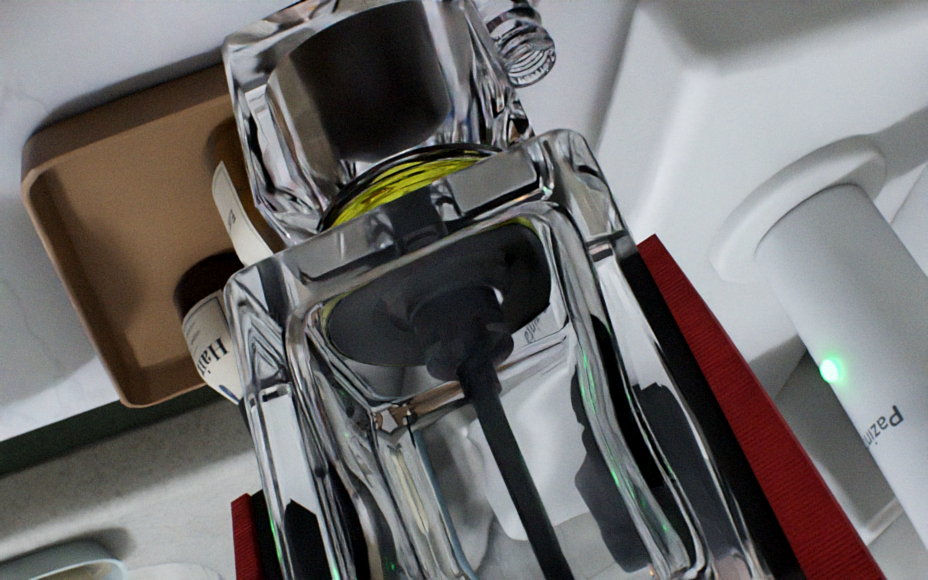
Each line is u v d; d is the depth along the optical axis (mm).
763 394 81
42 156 344
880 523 324
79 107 355
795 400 345
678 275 92
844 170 223
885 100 216
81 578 629
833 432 331
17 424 486
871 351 212
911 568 337
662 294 91
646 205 213
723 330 94
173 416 654
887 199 259
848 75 201
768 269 231
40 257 405
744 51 185
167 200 406
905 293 213
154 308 456
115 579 664
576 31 373
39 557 618
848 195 225
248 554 100
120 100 357
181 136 382
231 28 358
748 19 188
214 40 359
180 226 421
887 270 216
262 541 100
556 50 391
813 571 71
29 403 477
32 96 341
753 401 81
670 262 93
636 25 193
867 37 194
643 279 94
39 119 350
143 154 380
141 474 631
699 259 237
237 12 353
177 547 699
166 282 445
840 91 205
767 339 299
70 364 468
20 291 415
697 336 87
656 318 91
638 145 207
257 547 100
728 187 216
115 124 350
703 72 183
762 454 78
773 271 229
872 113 218
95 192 384
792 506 75
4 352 440
